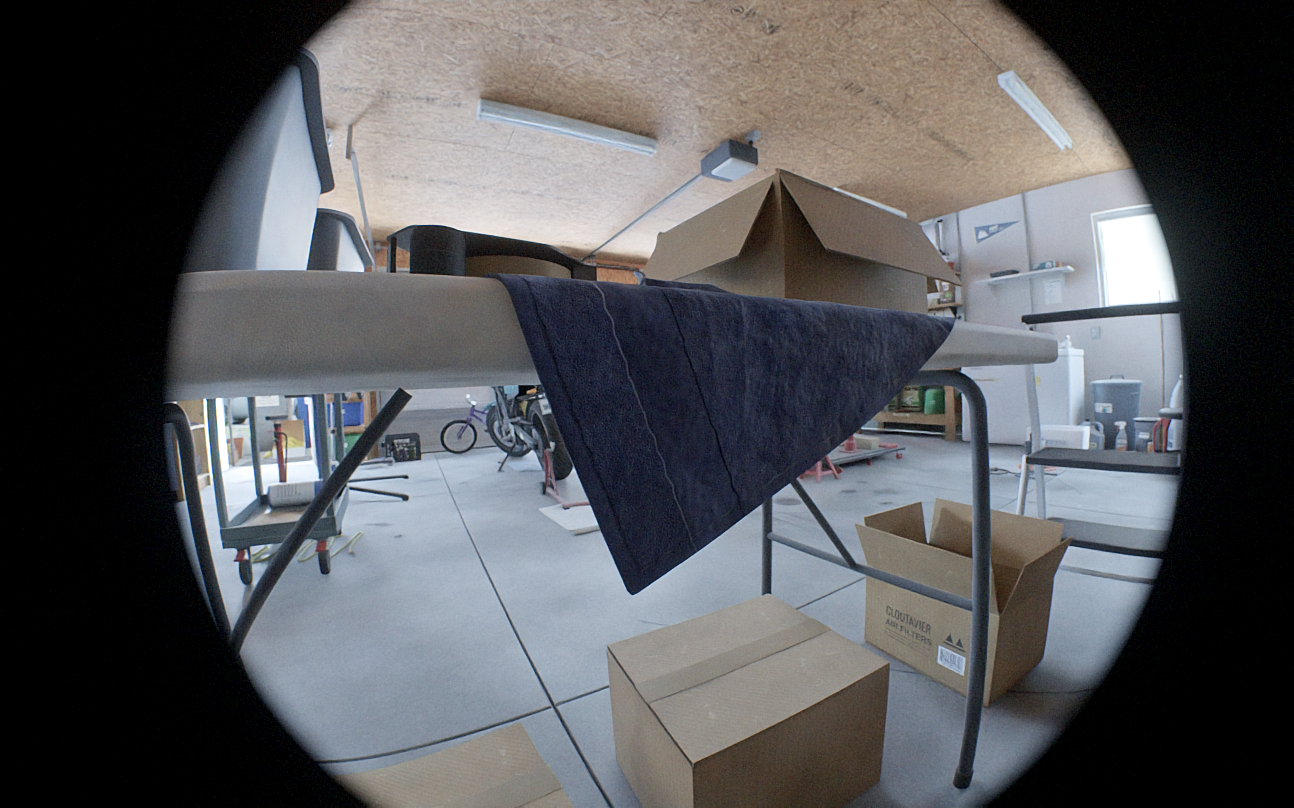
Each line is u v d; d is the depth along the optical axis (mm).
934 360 396
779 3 1843
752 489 266
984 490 603
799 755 562
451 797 473
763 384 272
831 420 304
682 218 4673
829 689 598
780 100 2638
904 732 764
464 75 2223
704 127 2944
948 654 874
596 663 1061
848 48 2142
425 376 199
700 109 2728
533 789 499
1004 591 995
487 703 903
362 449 406
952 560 833
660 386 234
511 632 1207
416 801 455
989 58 2095
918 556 912
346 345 164
